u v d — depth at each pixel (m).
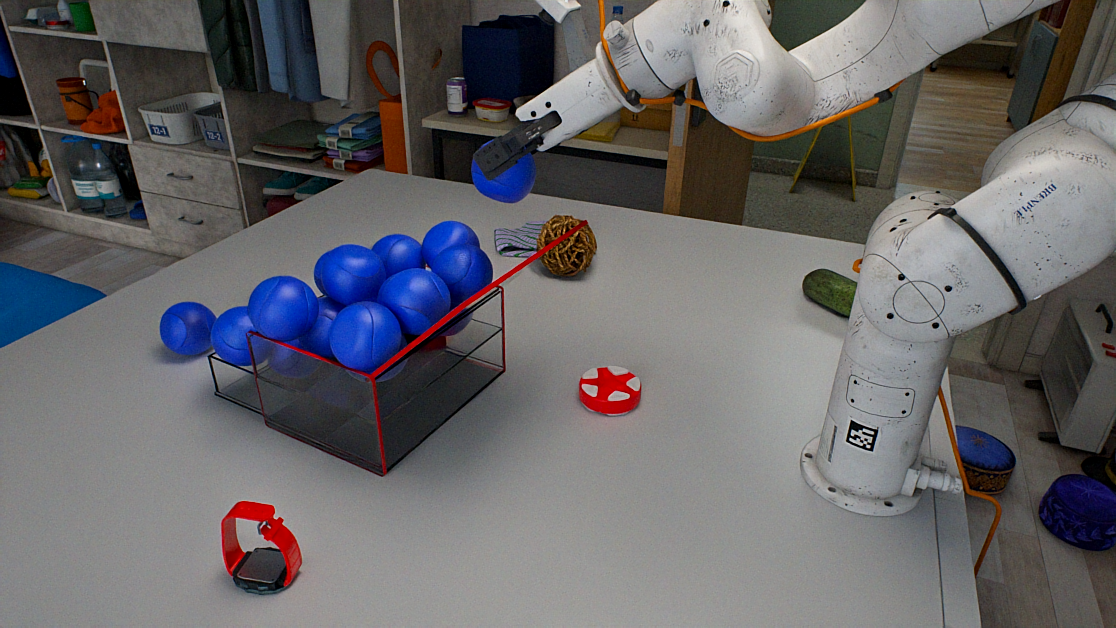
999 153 0.587
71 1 3.115
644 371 0.974
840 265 1.282
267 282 0.769
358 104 2.544
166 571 0.666
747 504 0.760
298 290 0.770
